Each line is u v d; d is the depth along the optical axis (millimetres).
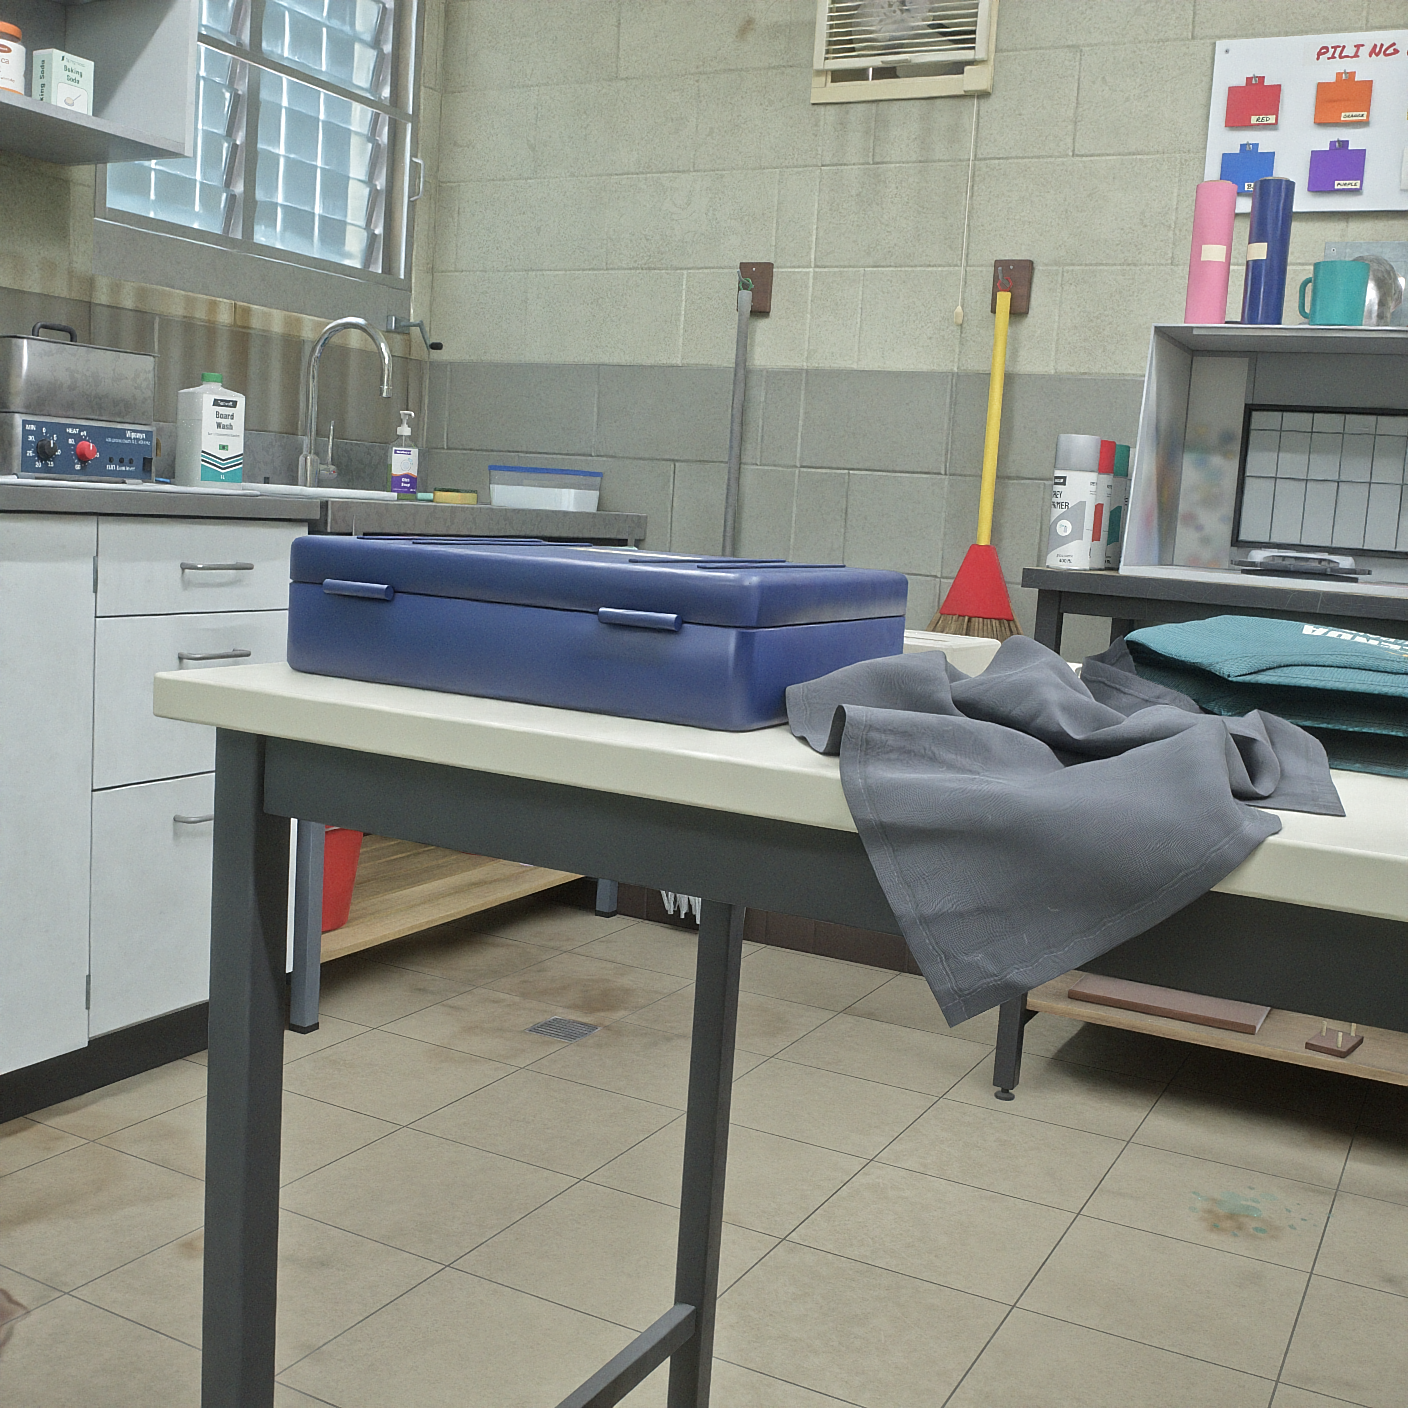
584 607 810
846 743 686
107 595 2152
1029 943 635
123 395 2347
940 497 3090
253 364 3146
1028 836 636
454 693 859
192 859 2350
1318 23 2706
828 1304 1830
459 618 847
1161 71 2834
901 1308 1832
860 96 3092
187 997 2372
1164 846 613
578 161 3411
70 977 2168
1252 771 689
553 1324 1745
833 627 858
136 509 2153
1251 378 2611
